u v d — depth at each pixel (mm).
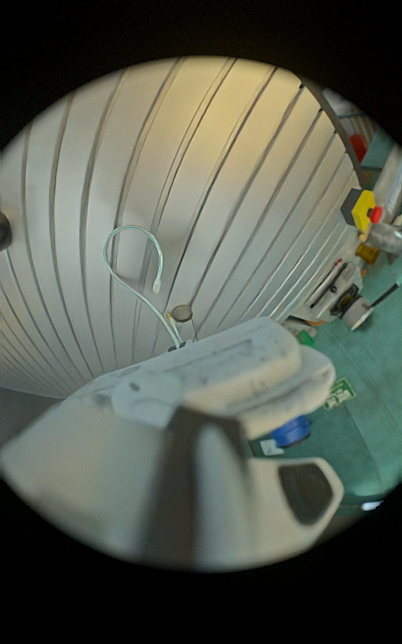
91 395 64
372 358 470
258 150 114
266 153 119
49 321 212
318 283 475
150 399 66
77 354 307
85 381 442
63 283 176
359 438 382
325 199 173
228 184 148
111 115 52
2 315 150
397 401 278
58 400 500
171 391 66
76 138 56
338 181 143
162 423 67
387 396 337
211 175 143
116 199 128
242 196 169
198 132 91
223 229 207
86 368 364
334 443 499
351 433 438
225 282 283
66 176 82
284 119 77
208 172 132
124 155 93
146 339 335
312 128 79
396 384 312
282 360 55
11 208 66
